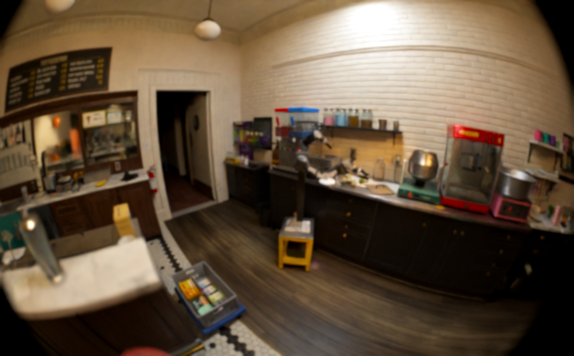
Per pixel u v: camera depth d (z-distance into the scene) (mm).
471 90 990
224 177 3334
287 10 2041
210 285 1302
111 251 470
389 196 1364
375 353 679
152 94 2117
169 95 4747
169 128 4958
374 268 1538
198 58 2522
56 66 869
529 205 408
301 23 2110
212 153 3089
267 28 2485
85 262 356
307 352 804
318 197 1839
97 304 241
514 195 549
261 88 2881
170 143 5219
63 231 981
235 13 2073
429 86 1304
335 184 1702
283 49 2420
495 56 653
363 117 1877
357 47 1696
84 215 1236
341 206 1661
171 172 5190
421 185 1298
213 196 3287
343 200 1645
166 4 1479
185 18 1961
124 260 450
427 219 1106
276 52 2520
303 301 1302
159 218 2450
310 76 2228
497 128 849
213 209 3023
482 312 490
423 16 1087
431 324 727
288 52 2374
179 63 2314
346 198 1620
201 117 3091
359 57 1736
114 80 1652
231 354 770
